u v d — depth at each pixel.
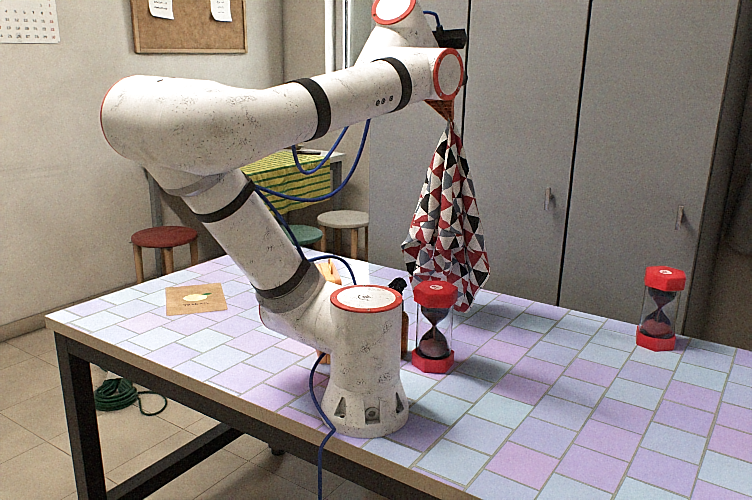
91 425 1.559
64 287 3.256
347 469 1.047
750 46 1.591
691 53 1.362
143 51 3.359
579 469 0.962
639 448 1.015
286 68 4.269
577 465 0.971
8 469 2.129
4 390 2.610
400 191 1.856
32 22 2.889
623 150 1.485
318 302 1.056
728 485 0.932
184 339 1.363
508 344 1.366
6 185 2.928
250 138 0.756
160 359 1.275
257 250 0.973
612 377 1.235
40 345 3.002
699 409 1.129
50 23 2.956
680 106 1.397
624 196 1.509
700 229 1.447
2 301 3.009
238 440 2.306
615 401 1.150
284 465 2.173
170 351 1.309
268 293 1.038
